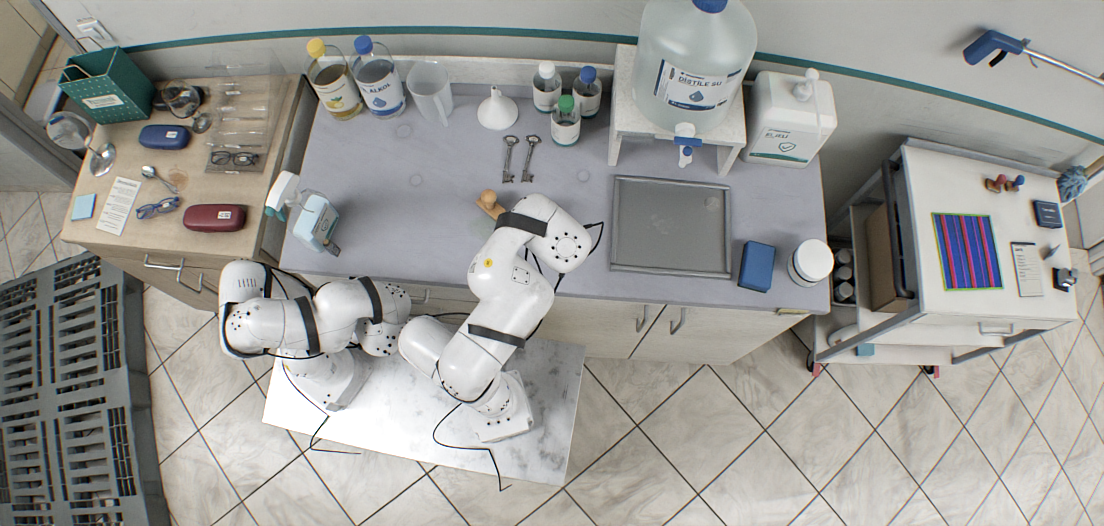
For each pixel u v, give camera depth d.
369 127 1.384
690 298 1.239
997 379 1.983
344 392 1.316
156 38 1.288
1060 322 1.231
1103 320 2.017
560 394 1.368
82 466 1.961
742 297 1.236
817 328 1.919
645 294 1.244
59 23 1.168
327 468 1.990
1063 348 1.996
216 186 1.332
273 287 1.066
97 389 1.921
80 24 1.186
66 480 1.804
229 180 1.335
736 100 1.186
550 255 0.879
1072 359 1.976
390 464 1.993
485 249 0.863
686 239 1.273
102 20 1.192
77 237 1.309
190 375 2.099
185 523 1.920
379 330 1.024
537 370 1.386
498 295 0.850
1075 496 1.777
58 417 1.883
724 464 1.959
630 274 1.258
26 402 1.900
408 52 1.361
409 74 1.387
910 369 2.023
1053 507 1.778
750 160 1.315
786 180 1.314
